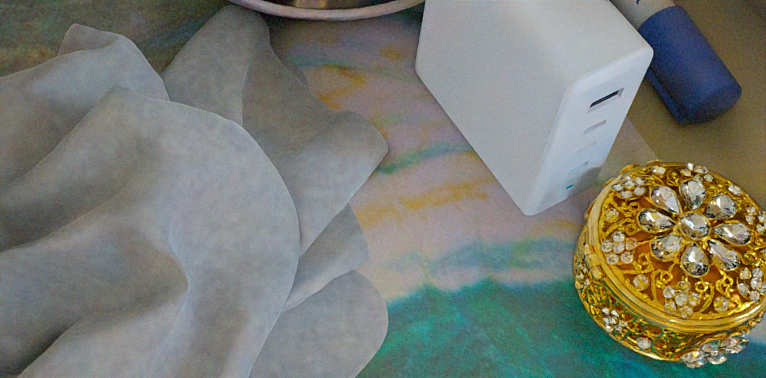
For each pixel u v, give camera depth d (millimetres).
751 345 399
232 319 364
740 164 441
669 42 443
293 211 387
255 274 371
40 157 385
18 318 374
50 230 379
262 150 387
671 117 450
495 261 406
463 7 386
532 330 393
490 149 413
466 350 387
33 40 438
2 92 388
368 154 413
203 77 417
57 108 391
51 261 361
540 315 397
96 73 393
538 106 370
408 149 428
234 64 420
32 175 370
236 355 356
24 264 364
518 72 372
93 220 352
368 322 388
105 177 369
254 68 436
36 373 337
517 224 416
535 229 415
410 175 422
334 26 457
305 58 447
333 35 454
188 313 369
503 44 373
